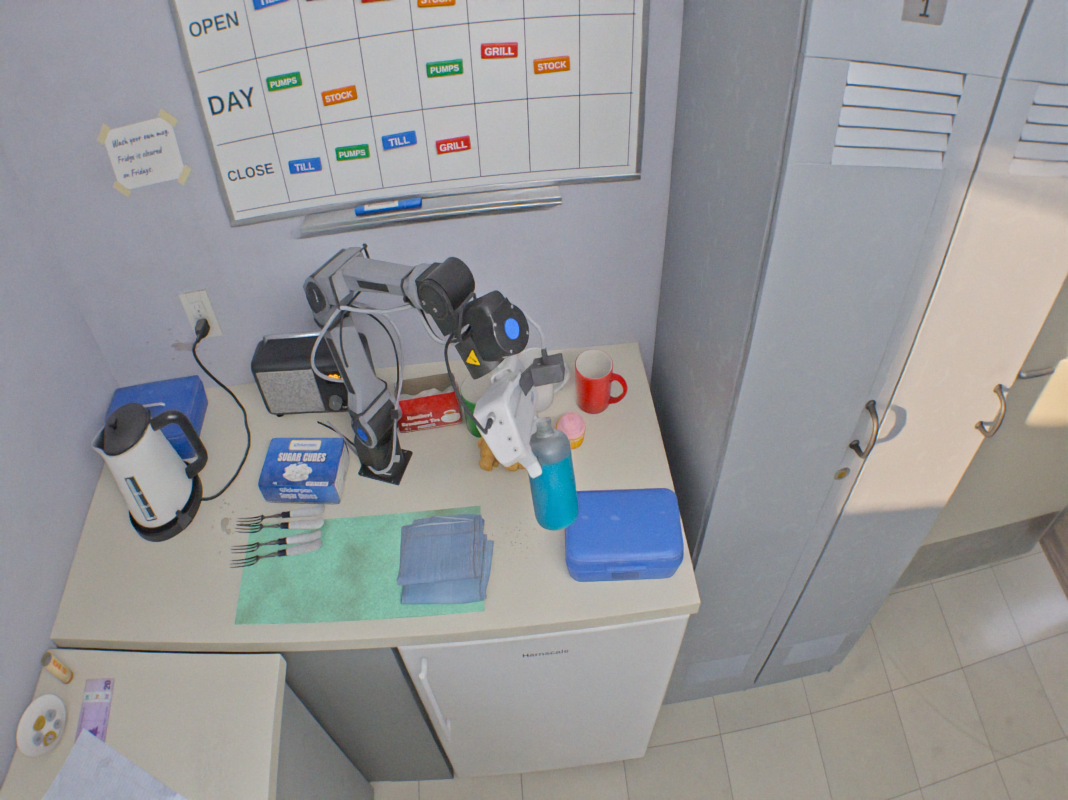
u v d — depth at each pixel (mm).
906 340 927
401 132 1116
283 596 1128
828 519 1236
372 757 1581
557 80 1082
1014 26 598
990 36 607
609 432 1352
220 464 1328
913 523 1302
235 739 959
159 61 962
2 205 1000
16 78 922
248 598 1124
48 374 1143
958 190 749
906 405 1030
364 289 946
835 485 1160
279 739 994
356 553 1185
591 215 1285
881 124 684
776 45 687
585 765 1768
